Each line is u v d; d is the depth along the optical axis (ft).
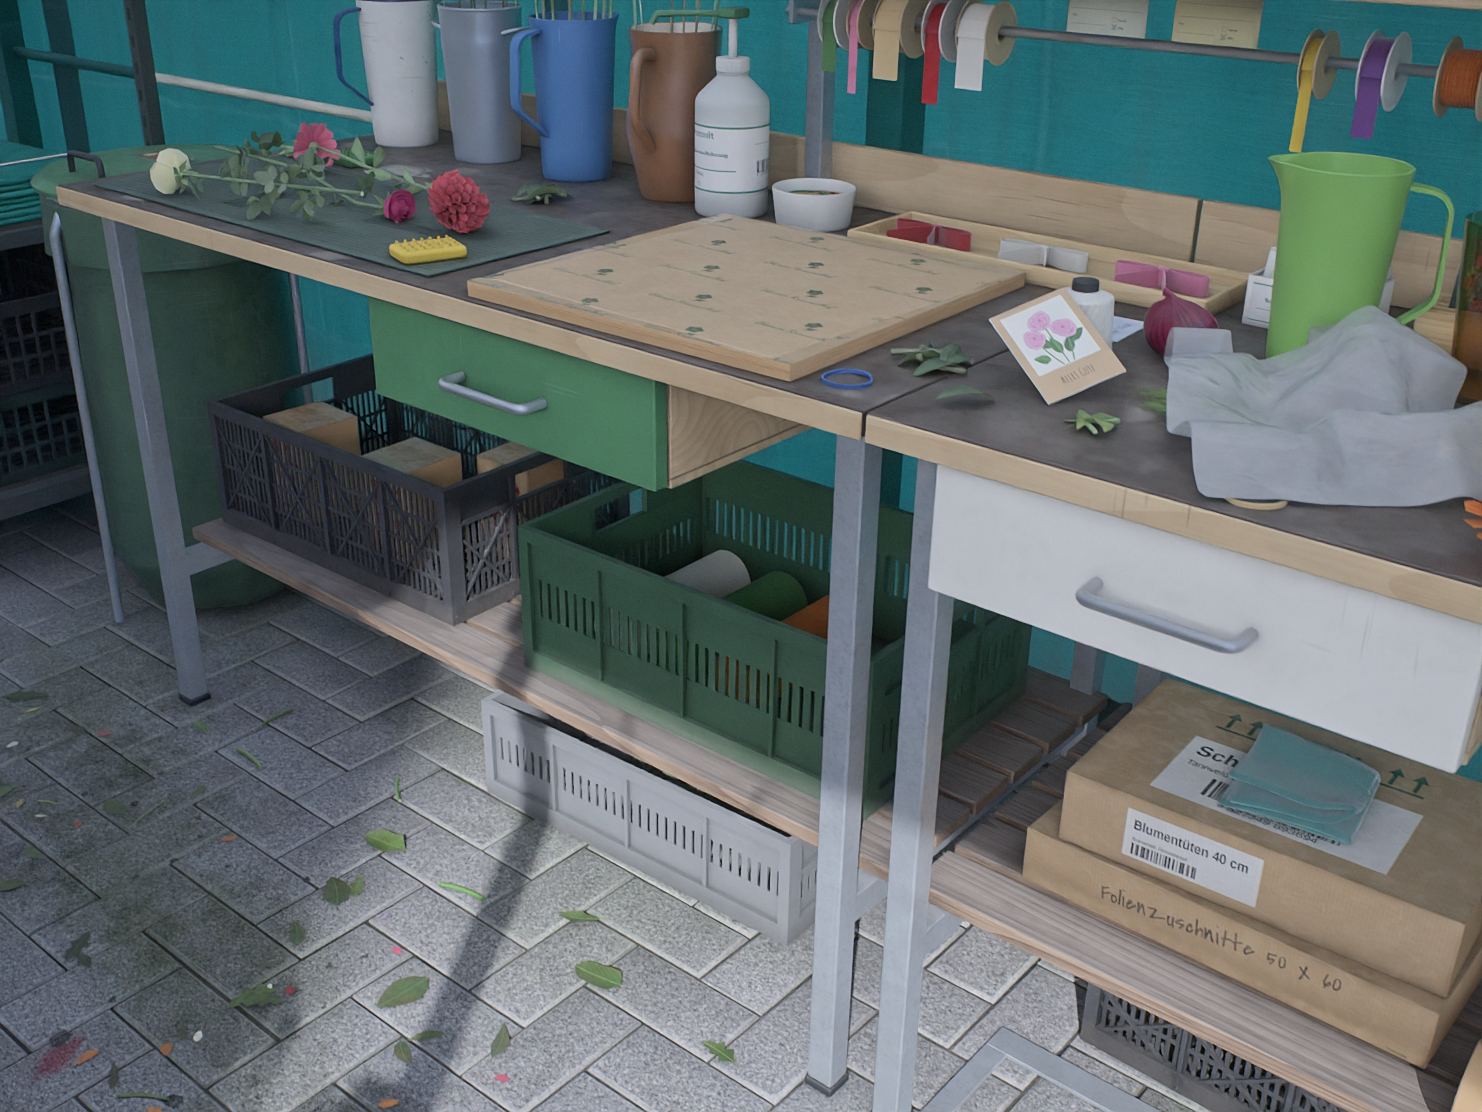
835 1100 6.091
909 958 5.552
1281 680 4.066
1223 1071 5.981
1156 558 4.194
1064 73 7.194
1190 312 5.077
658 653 6.976
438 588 7.580
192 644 8.651
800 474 8.981
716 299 5.556
